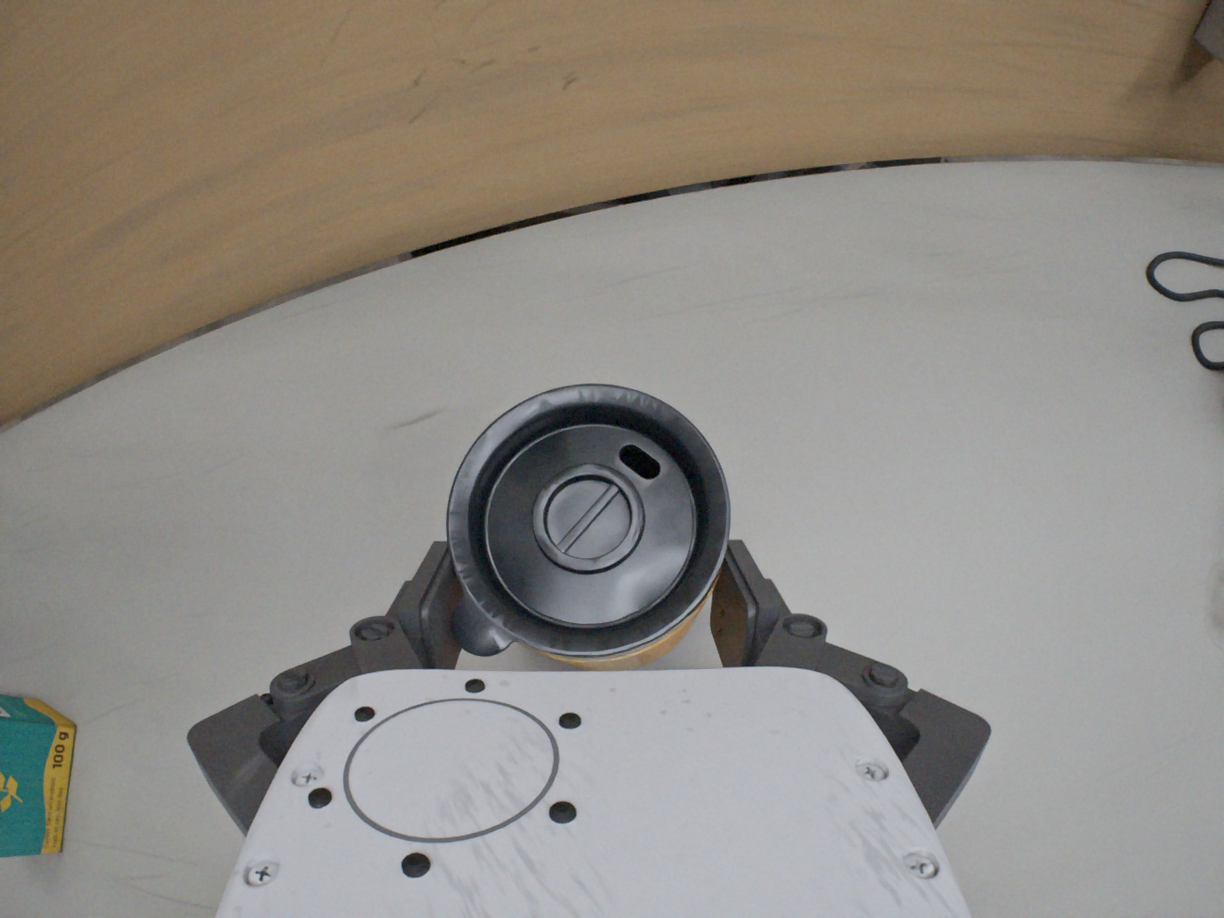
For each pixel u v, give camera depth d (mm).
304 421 303
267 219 286
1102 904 163
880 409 276
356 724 82
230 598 265
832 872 55
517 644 247
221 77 200
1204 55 236
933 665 225
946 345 288
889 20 244
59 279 256
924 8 236
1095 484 247
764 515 260
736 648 141
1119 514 239
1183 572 221
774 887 53
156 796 223
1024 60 267
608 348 303
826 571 247
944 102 301
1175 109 294
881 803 66
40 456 321
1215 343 273
